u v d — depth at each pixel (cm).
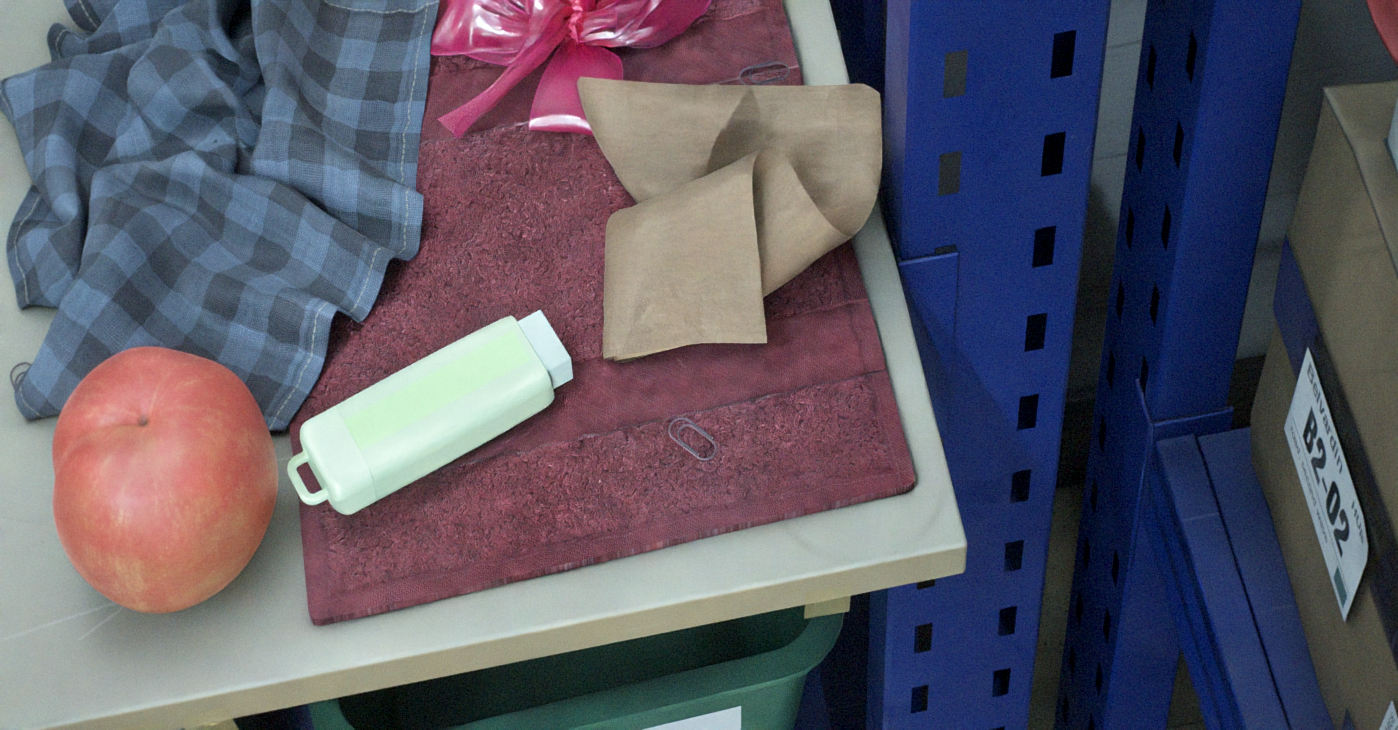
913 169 101.0
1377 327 105.1
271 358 101.3
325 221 102.4
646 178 103.1
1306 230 112.2
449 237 104.6
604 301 100.4
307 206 102.6
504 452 98.6
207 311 102.2
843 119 102.9
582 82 104.0
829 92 103.3
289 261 103.7
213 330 102.0
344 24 111.0
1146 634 141.0
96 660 94.6
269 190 103.0
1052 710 191.7
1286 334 117.2
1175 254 118.4
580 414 99.5
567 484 97.7
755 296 98.4
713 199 98.1
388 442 95.8
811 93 103.2
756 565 96.0
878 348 100.8
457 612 95.3
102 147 107.4
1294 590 121.9
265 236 103.8
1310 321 113.4
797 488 97.3
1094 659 147.5
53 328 99.1
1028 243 105.6
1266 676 120.1
